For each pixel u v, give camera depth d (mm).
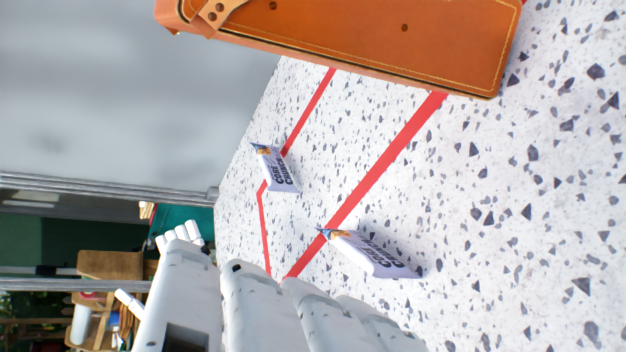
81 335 2593
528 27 431
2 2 812
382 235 596
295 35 361
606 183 350
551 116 399
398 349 123
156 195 1262
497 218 437
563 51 396
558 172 387
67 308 5665
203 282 111
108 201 6450
